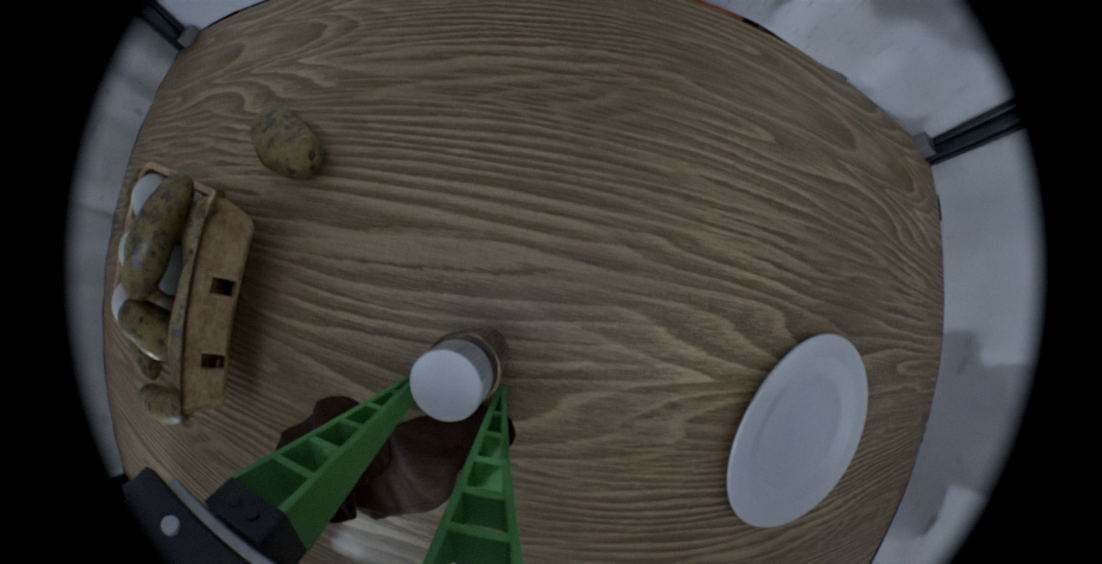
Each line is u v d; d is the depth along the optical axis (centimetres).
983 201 15.7
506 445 9.5
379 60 20.9
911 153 24.5
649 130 21.3
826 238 21.6
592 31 22.1
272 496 5.3
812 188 21.9
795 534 18.6
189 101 19.5
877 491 19.4
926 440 19.8
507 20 21.8
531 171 20.5
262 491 5.1
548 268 19.9
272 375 17.9
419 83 20.8
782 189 21.6
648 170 21.0
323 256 19.1
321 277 19.0
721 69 22.5
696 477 19.0
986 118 11.4
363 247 19.4
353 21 21.3
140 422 14.5
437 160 20.2
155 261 10.2
